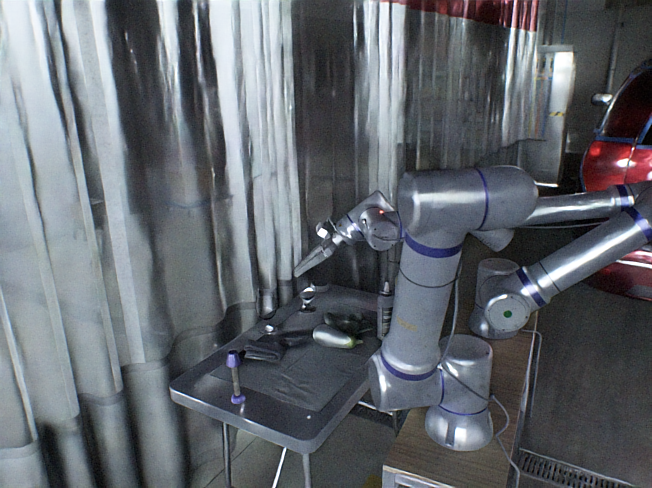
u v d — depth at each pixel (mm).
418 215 1025
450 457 1451
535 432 2490
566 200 1875
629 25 8841
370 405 2288
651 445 2390
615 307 3716
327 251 1732
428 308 1202
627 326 3450
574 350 3181
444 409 1479
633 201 1803
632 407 2652
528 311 1828
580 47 9298
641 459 2308
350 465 2312
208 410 1563
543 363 3053
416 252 1119
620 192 1825
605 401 2703
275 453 2393
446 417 1480
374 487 2189
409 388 1371
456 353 1435
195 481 2242
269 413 1507
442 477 1382
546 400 2721
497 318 1854
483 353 1432
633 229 1704
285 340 1902
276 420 1477
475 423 1467
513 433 1538
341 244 1762
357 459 2346
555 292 1825
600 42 9124
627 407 2652
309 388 1617
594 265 1761
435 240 1078
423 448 1487
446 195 1025
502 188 1043
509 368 1862
